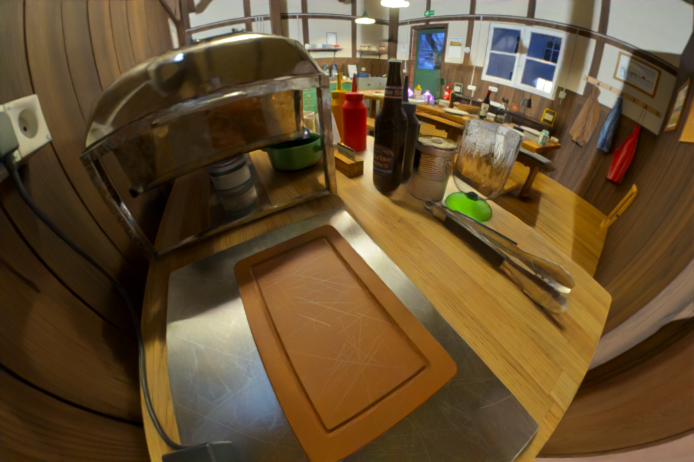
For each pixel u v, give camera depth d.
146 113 0.157
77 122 0.137
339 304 0.215
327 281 0.235
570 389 0.153
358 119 0.505
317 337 0.190
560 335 0.201
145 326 0.200
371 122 2.407
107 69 0.186
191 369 0.165
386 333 0.194
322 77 0.250
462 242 0.316
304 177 0.462
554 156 2.478
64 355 0.084
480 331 0.215
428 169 0.348
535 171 1.956
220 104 0.206
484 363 0.179
